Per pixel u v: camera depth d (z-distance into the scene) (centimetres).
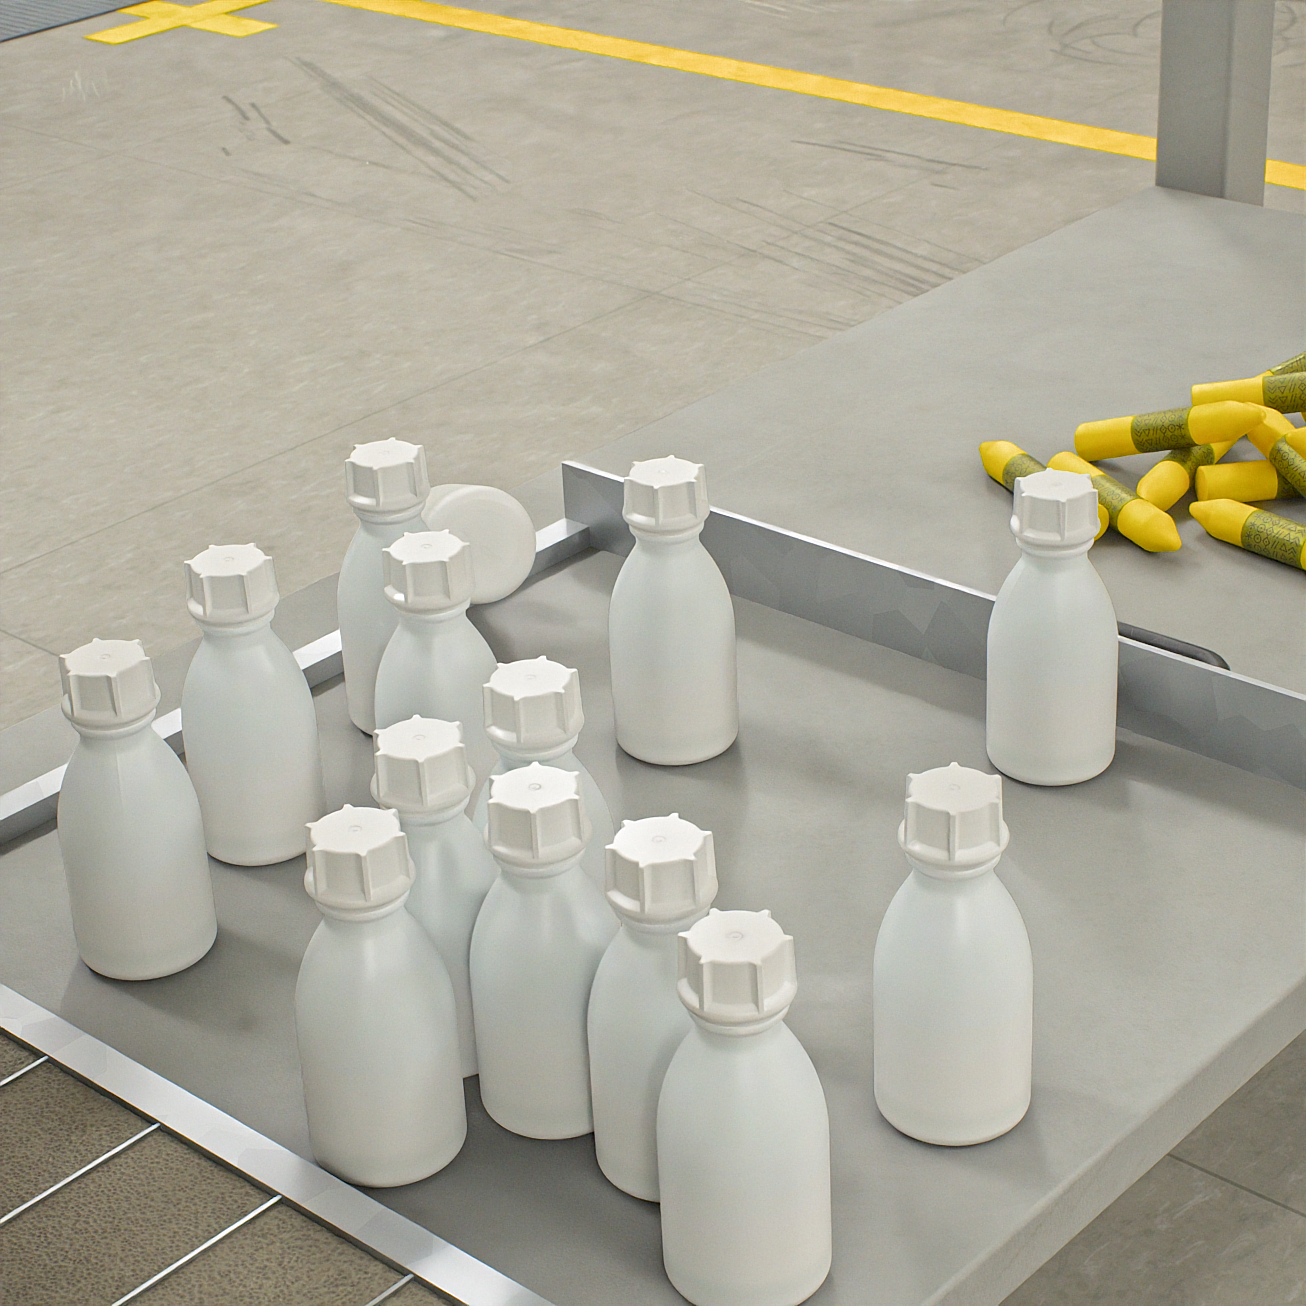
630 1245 64.7
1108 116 226.3
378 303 194.3
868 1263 63.7
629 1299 63.0
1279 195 206.1
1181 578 94.9
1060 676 80.6
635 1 268.1
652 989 63.5
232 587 77.3
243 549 78.6
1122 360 113.3
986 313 118.9
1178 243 125.8
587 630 93.5
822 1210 61.8
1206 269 122.5
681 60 247.9
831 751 85.3
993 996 65.3
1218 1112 107.0
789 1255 61.4
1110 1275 98.9
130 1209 64.6
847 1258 63.9
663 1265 64.0
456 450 169.8
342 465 168.5
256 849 80.2
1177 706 83.9
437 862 68.4
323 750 86.9
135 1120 67.7
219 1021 73.8
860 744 85.6
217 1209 64.4
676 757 84.4
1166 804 81.5
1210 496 99.4
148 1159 66.2
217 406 178.2
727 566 95.1
